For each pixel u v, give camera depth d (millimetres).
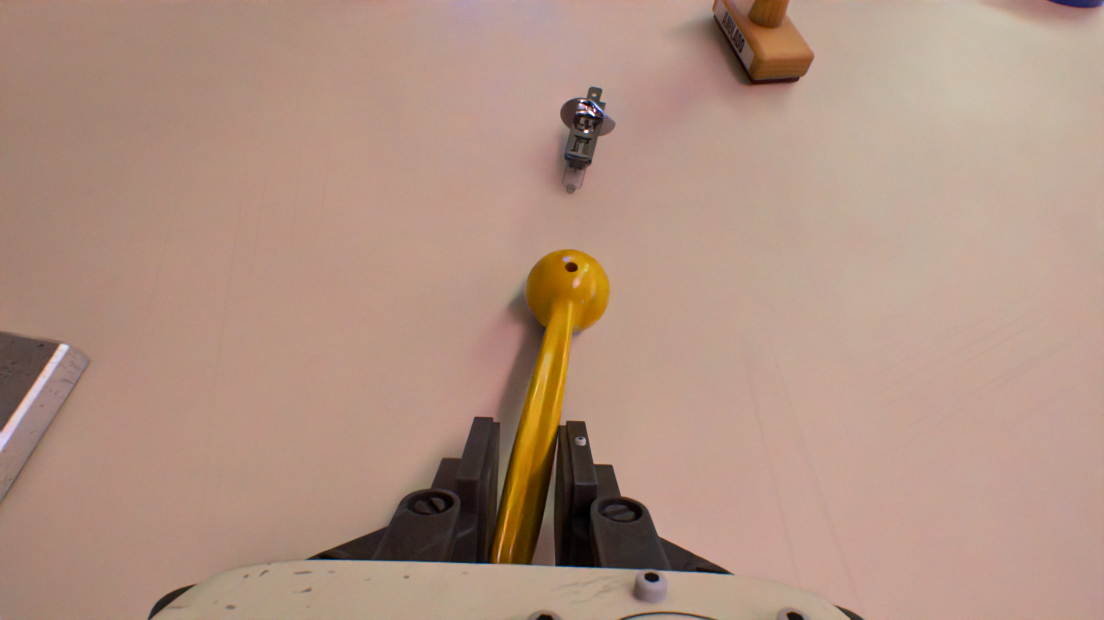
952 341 212
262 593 75
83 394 179
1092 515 180
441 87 267
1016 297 225
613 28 302
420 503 116
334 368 189
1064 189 261
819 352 205
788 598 81
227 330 194
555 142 253
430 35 287
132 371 184
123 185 224
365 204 227
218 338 192
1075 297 227
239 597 74
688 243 228
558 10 307
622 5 314
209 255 209
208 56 268
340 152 241
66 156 230
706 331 207
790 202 244
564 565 127
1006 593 166
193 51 269
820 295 219
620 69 283
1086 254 240
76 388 179
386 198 229
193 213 219
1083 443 194
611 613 74
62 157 229
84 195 220
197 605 73
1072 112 292
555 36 294
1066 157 273
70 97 247
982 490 182
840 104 281
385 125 251
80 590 151
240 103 252
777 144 262
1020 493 183
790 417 191
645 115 267
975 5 342
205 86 257
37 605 148
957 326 216
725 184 247
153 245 210
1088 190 262
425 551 99
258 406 181
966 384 203
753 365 201
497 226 226
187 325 194
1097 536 177
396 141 246
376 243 217
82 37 269
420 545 101
